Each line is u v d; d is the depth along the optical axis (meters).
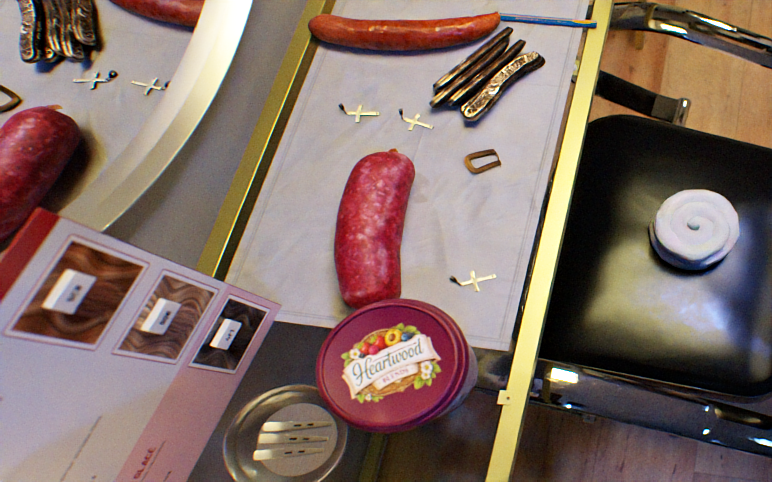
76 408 0.450
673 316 1.008
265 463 0.601
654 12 0.939
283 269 0.668
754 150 1.119
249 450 0.600
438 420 1.377
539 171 0.717
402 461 1.346
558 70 0.762
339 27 0.734
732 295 1.025
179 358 0.534
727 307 1.017
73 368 0.436
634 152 1.103
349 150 0.717
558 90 0.753
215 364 0.582
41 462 0.436
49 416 0.430
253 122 0.759
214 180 0.708
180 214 0.666
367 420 0.517
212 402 0.596
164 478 0.565
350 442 1.199
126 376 0.484
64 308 0.406
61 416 0.440
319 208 0.692
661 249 1.025
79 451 0.464
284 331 0.904
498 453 0.615
